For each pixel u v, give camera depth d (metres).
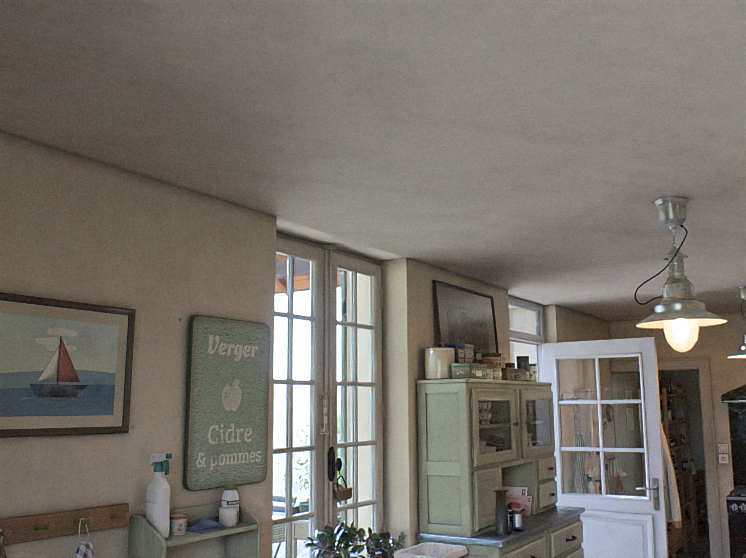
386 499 3.838
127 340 2.365
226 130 2.098
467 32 1.550
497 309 4.943
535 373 4.721
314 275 3.539
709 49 1.622
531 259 4.044
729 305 6.107
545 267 4.288
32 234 2.135
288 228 3.283
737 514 5.803
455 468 3.724
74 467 2.173
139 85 1.791
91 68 1.694
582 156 2.345
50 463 2.109
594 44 1.603
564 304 5.933
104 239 2.349
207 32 1.538
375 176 2.541
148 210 2.514
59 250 2.206
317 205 2.906
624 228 3.331
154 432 2.440
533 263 4.161
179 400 2.546
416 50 1.630
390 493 3.830
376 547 3.648
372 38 1.574
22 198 2.118
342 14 1.474
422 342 4.034
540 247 3.731
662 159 2.376
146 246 2.491
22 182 2.123
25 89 1.799
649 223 3.239
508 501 4.421
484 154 2.323
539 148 2.270
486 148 2.268
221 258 2.791
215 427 2.647
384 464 3.874
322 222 3.180
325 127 2.084
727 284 4.982
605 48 1.621
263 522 2.836
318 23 1.508
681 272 2.793
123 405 2.333
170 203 2.601
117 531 2.276
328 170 2.471
